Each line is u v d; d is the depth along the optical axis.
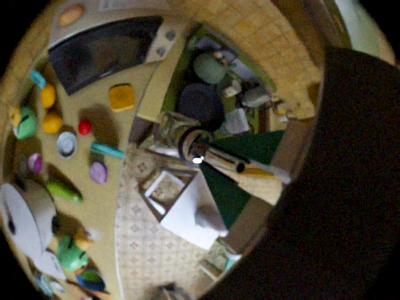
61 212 0.268
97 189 0.380
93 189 0.370
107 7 0.152
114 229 0.393
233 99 0.877
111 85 0.421
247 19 0.460
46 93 0.198
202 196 0.804
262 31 0.510
